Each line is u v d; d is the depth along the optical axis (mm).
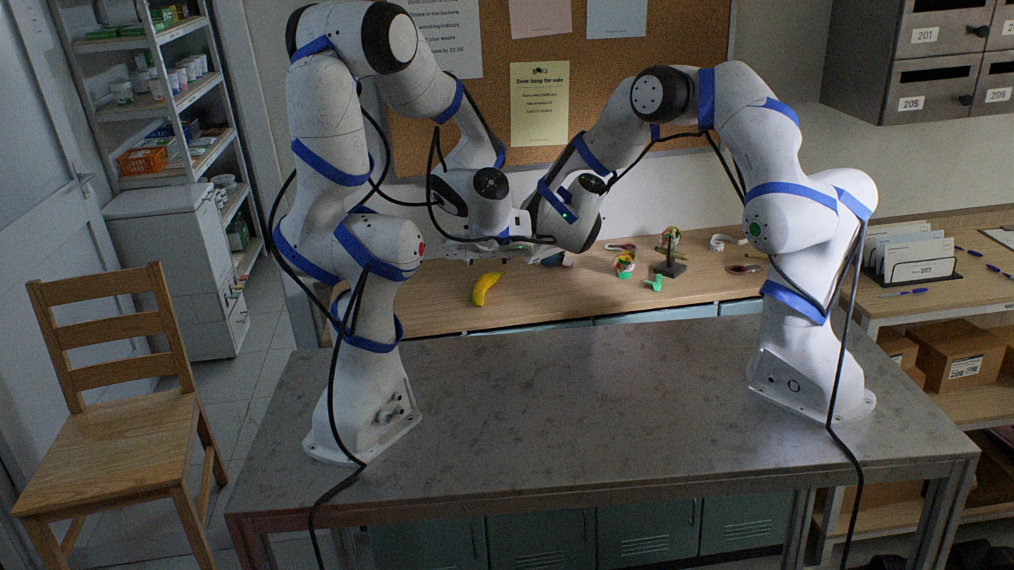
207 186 3189
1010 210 2061
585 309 1599
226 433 2829
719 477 1083
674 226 1839
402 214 1836
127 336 2233
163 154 3504
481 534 1884
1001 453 2254
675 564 2078
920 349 2003
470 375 1359
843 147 1905
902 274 1782
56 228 2503
